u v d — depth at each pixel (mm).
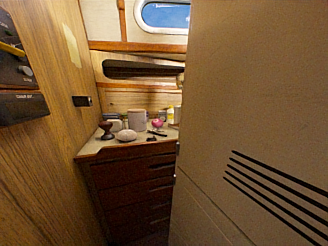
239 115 94
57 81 307
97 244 467
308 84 59
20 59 175
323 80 55
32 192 198
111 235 569
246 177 96
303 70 60
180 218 231
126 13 583
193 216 184
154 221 654
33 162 206
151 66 1007
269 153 79
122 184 471
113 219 524
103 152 362
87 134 484
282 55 66
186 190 192
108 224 528
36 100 193
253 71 80
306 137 63
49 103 266
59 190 269
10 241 157
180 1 574
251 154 90
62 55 347
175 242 280
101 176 411
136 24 608
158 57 760
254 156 88
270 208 84
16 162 176
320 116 57
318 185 61
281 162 74
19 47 181
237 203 108
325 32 53
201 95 128
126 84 761
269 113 76
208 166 135
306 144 63
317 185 62
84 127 460
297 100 64
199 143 144
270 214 84
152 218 617
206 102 123
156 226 663
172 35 640
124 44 640
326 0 51
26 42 219
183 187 200
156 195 549
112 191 455
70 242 290
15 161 175
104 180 422
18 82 173
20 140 186
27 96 176
